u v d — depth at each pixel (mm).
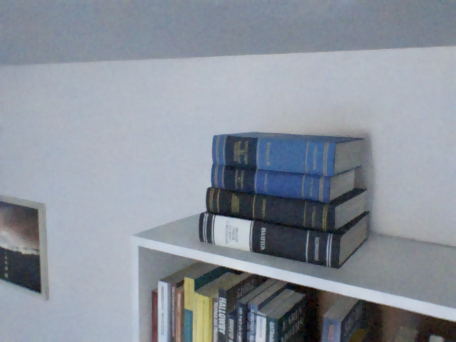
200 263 1065
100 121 1408
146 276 965
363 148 991
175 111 1250
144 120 1313
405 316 962
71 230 1541
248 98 1126
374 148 979
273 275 768
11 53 1196
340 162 780
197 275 940
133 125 1337
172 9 590
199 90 1200
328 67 1011
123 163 1377
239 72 1131
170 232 963
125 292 1437
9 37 890
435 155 917
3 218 1727
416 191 944
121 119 1360
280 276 761
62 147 1516
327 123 1027
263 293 900
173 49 1025
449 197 912
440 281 721
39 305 1688
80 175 1485
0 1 565
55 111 1514
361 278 727
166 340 963
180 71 1225
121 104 1353
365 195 1000
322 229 773
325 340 770
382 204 983
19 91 1603
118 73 1345
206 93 1190
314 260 782
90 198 1472
